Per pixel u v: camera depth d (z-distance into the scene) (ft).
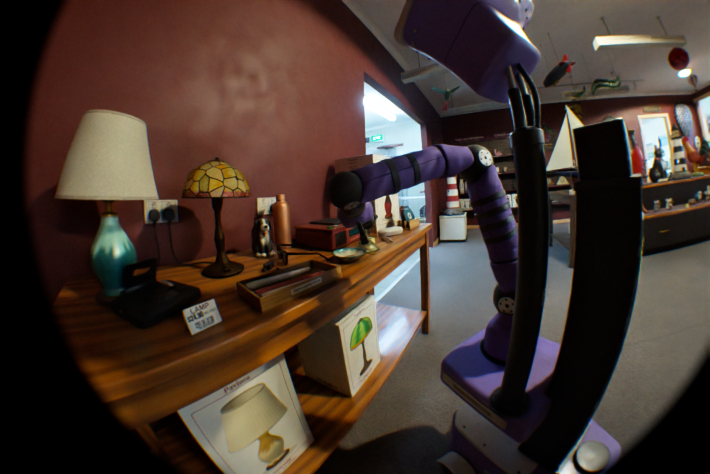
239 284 1.150
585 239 0.844
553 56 7.361
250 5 2.447
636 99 9.128
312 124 3.807
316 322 1.348
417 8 1.073
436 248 10.473
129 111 1.173
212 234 1.985
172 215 1.512
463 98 12.814
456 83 10.773
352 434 1.490
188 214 1.751
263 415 0.828
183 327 0.654
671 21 2.859
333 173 4.263
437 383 2.372
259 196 2.690
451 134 15.532
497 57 0.944
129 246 0.762
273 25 2.916
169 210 1.490
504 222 1.474
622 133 0.703
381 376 2.117
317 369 1.954
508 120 13.726
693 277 1.858
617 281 0.643
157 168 1.470
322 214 3.848
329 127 4.254
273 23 2.911
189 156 1.821
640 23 3.779
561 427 0.572
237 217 2.336
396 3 5.311
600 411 0.924
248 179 2.554
